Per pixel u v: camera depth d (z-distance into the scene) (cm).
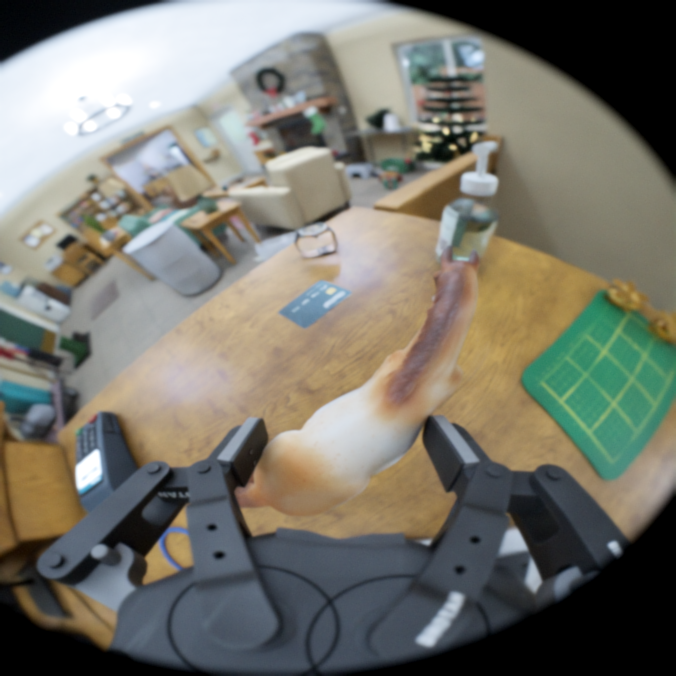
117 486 17.6
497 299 19.3
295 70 117.2
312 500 7.0
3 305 226.9
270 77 139.7
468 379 16.8
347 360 22.3
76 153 230.8
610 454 6.5
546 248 61.4
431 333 7.4
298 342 25.6
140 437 25.6
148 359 33.6
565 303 15.3
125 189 363.1
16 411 128.0
